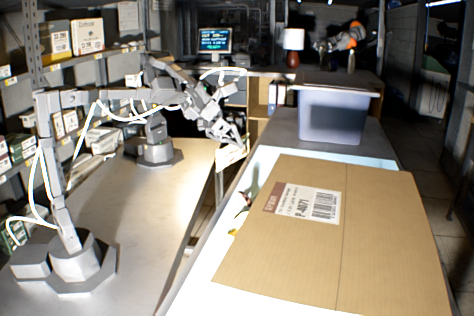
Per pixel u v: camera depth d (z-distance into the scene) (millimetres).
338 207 477
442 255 1765
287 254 382
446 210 2252
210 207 2417
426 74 4208
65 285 613
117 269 689
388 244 387
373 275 338
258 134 3540
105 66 2220
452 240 1892
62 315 542
